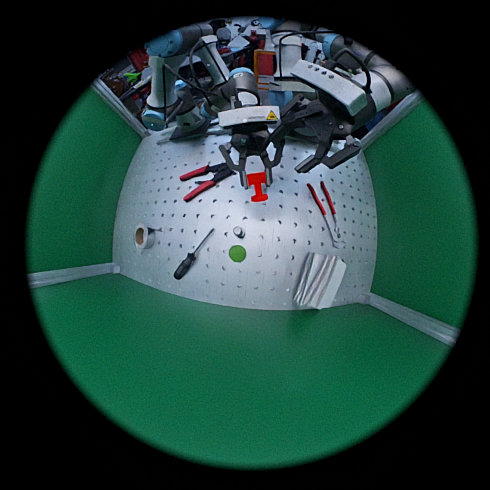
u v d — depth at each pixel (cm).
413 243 16.3
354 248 33.9
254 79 9.6
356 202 33.9
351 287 33.9
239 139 17.3
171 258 33.9
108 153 18.7
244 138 16.6
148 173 33.9
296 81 10.2
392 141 15.1
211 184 32.2
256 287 35.1
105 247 29.5
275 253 33.9
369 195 33.9
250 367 12.9
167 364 9.6
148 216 33.9
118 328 10.7
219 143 33.9
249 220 33.9
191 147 33.9
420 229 13.3
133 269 33.9
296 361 13.8
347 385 5.9
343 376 7.9
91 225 20.9
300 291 31.4
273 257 33.9
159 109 12.7
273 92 15.2
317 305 26.2
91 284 16.0
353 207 33.9
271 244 33.9
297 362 13.5
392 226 25.7
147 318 18.0
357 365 8.8
